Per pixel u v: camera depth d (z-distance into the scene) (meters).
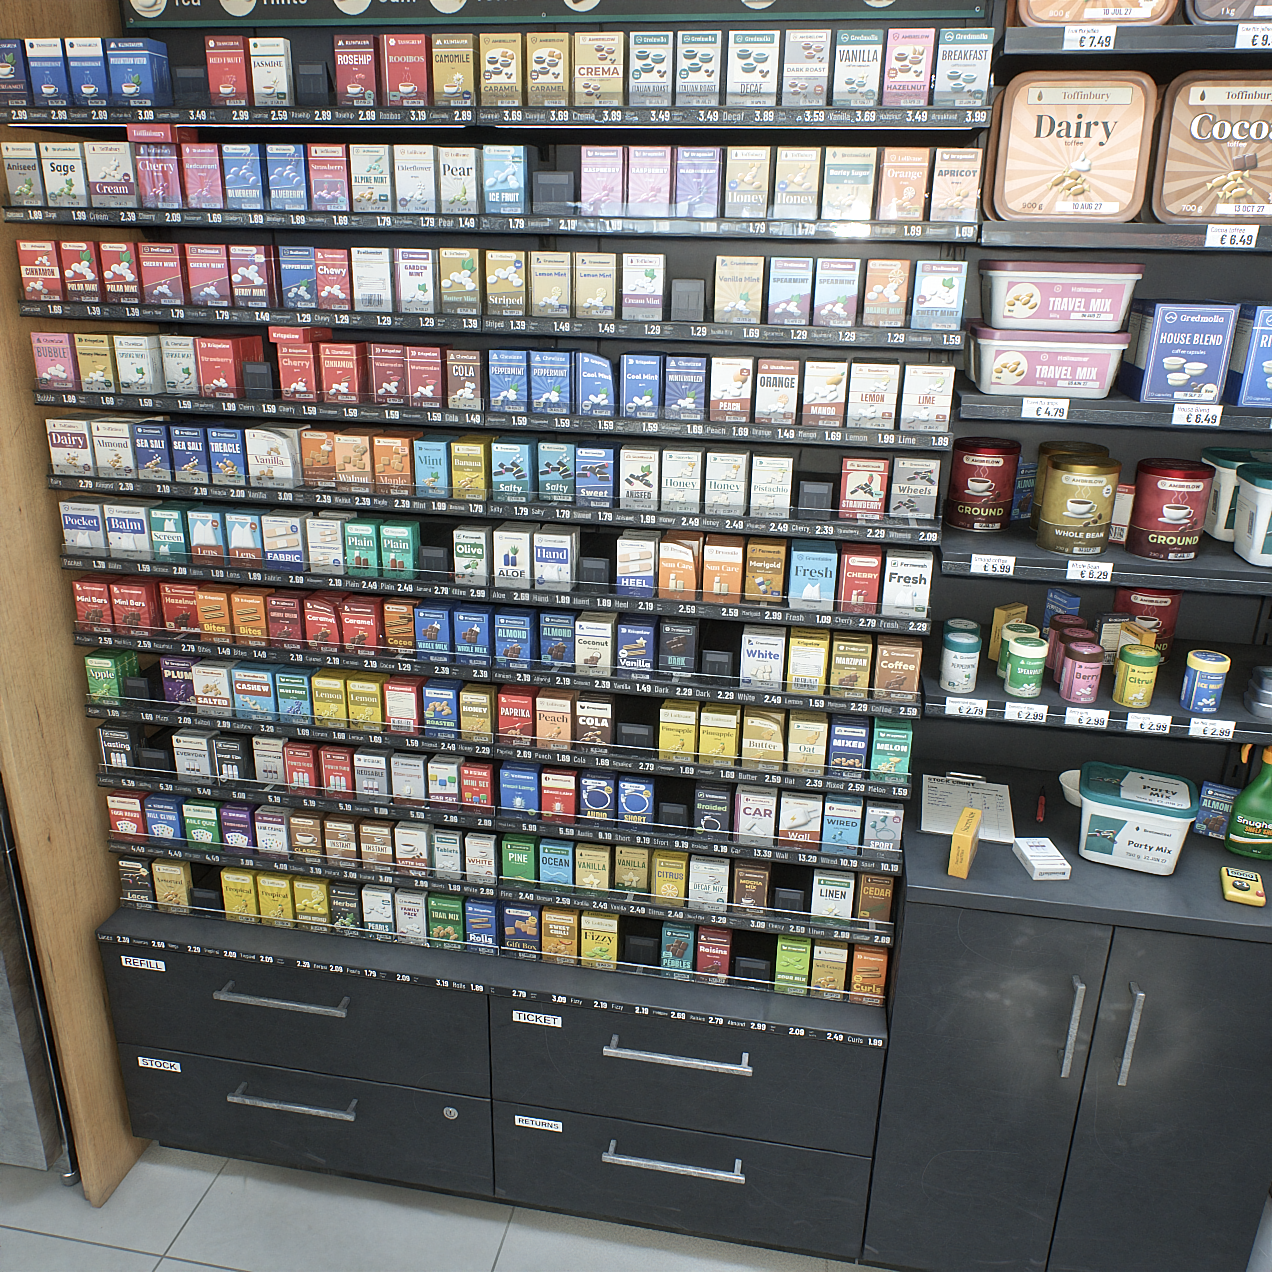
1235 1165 1.713
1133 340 1.520
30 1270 1.966
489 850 1.857
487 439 1.662
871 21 1.677
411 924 1.939
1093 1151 1.752
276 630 1.789
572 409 1.600
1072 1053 1.652
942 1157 1.809
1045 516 1.567
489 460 1.659
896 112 1.372
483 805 1.829
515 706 1.756
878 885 1.771
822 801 1.900
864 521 1.571
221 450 1.700
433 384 1.604
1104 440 1.817
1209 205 1.368
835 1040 1.765
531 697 1.746
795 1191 1.889
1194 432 1.788
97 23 1.826
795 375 1.507
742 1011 1.800
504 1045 1.897
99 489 1.753
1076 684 1.604
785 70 1.385
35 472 1.765
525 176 1.495
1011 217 1.407
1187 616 1.888
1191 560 1.535
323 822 1.918
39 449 1.770
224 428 1.693
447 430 2.016
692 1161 1.908
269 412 1.657
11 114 1.575
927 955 1.688
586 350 1.922
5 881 1.843
